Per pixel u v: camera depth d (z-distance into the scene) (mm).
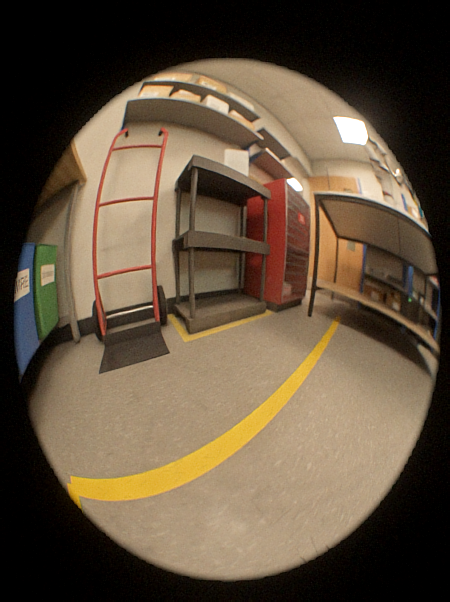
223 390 402
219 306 891
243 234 1160
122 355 477
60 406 139
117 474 122
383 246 774
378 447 105
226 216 1007
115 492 82
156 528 59
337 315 1100
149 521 67
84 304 523
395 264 856
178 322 825
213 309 835
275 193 821
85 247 443
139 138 364
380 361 418
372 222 564
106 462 129
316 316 1032
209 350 588
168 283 884
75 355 382
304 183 1812
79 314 505
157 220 711
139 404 310
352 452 154
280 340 679
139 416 277
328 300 1698
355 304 1572
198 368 484
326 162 1350
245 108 451
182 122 442
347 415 257
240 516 113
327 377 421
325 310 1216
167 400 346
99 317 459
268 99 491
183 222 823
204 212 889
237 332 744
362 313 1279
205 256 1002
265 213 828
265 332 754
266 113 754
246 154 671
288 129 1018
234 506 133
